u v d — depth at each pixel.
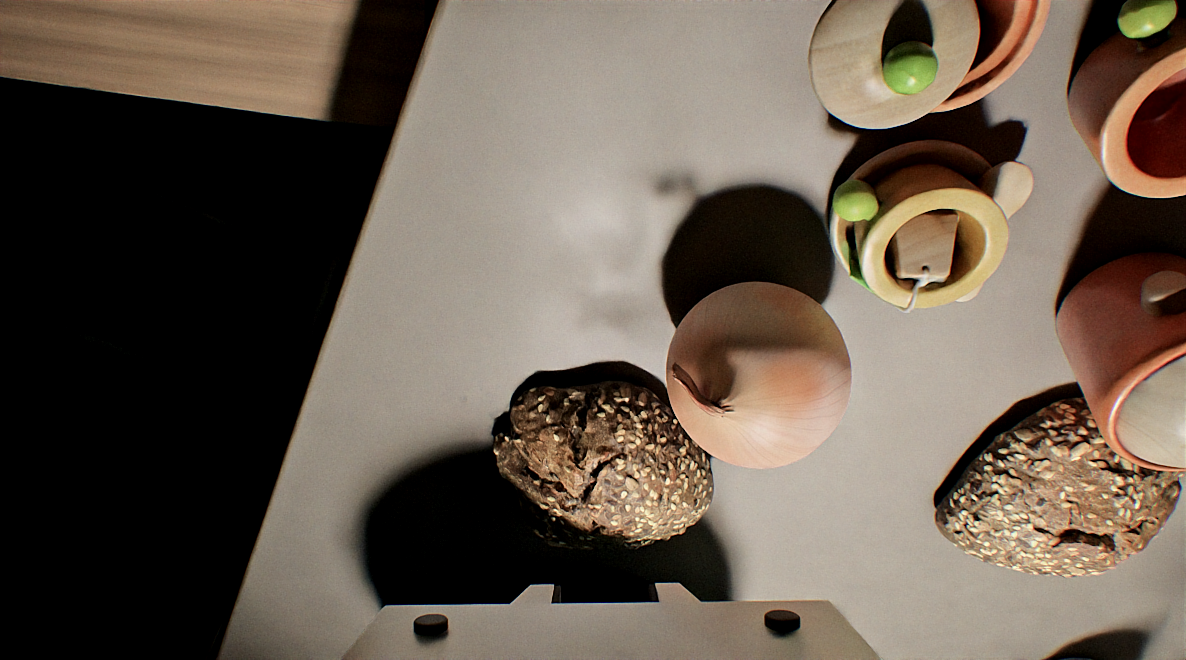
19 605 0.645
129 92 0.427
